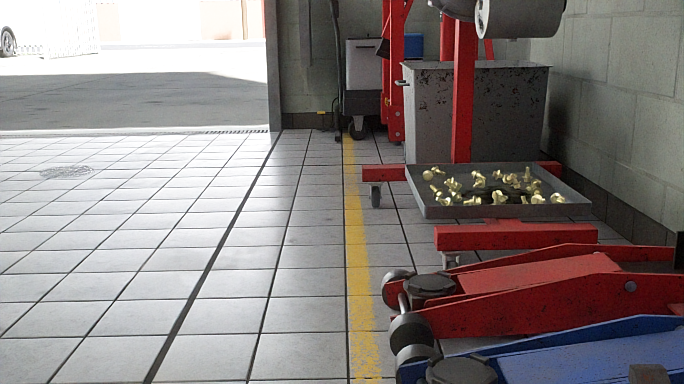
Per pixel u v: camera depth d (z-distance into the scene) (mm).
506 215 1702
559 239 1614
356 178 2887
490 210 1698
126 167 3216
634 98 1953
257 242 2059
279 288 1695
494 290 1363
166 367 1312
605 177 2178
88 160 3410
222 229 2200
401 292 1518
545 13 1750
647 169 1879
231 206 2478
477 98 2428
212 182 2869
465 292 1379
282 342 1406
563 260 1454
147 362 1332
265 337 1430
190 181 2896
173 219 2326
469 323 1345
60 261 1926
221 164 3241
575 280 1322
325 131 4180
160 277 1787
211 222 2280
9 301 1648
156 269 1846
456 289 1485
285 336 1432
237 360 1333
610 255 1466
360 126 3819
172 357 1351
